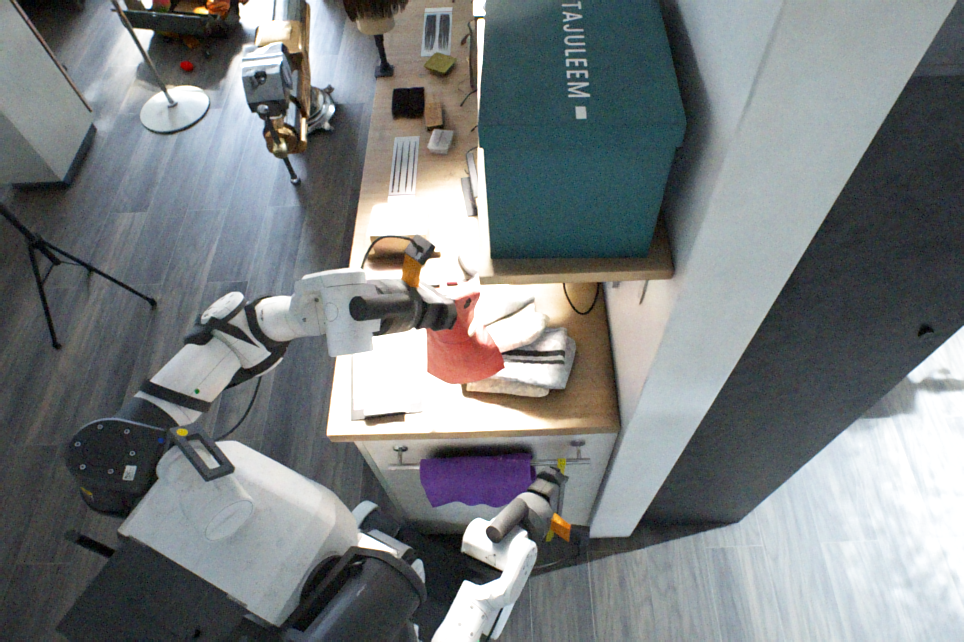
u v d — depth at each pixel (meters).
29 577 2.045
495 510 1.857
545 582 2.003
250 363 1.000
